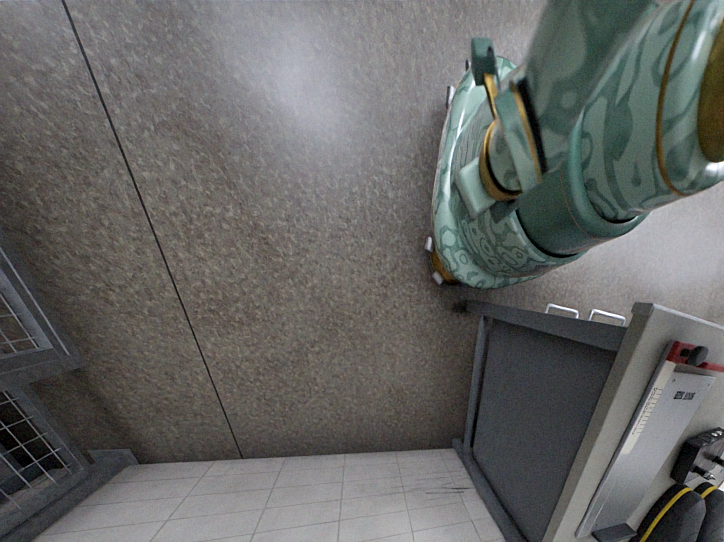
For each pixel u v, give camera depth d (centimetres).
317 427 107.3
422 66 69.7
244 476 94.2
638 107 31.1
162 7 52.7
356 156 73.3
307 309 86.4
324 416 106.2
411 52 67.8
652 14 29.9
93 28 51.1
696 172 32.5
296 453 109.4
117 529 69.0
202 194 66.3
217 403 89.9
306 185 72.4
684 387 47.3
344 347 96.3
